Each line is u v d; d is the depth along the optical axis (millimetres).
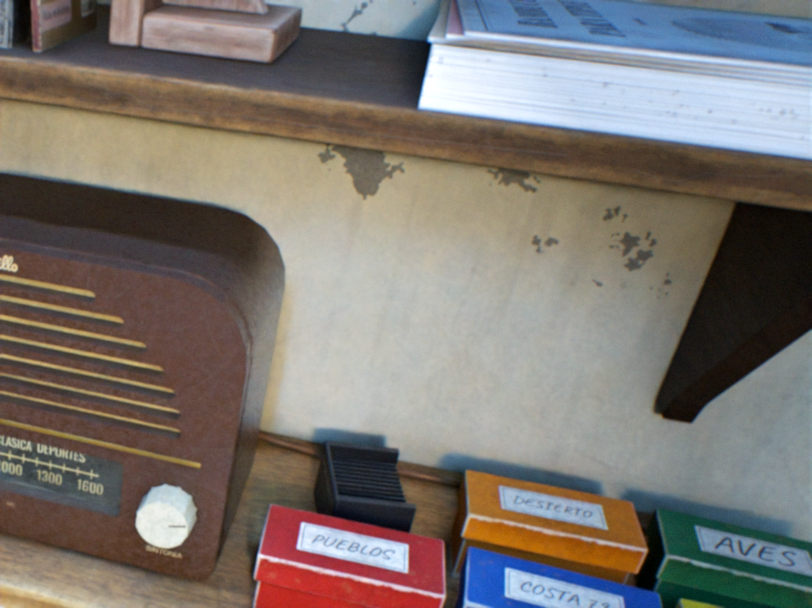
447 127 507
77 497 718
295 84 549
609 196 733
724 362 666
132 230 671
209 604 697
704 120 477
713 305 707
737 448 792
